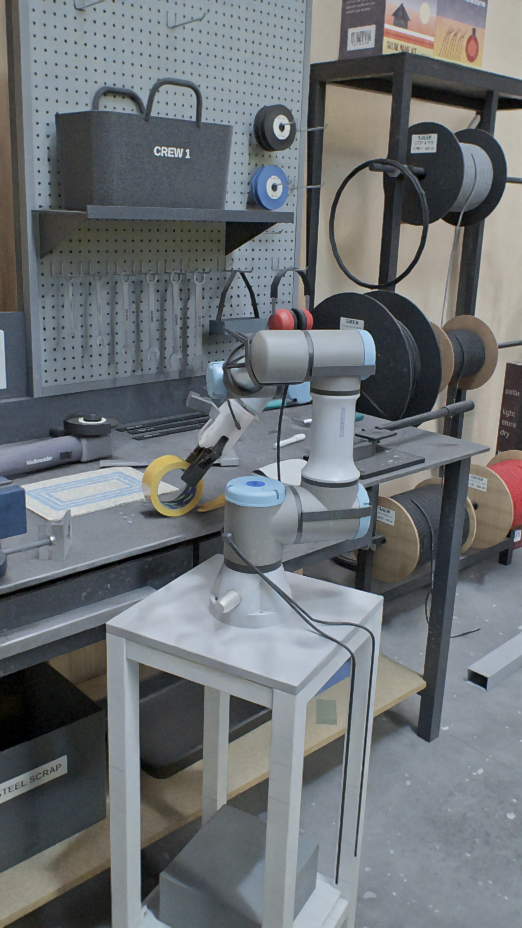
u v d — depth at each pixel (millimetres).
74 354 2028
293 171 2363
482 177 2560
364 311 2423
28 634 1289
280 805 1166
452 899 1784
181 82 1768
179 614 1283
